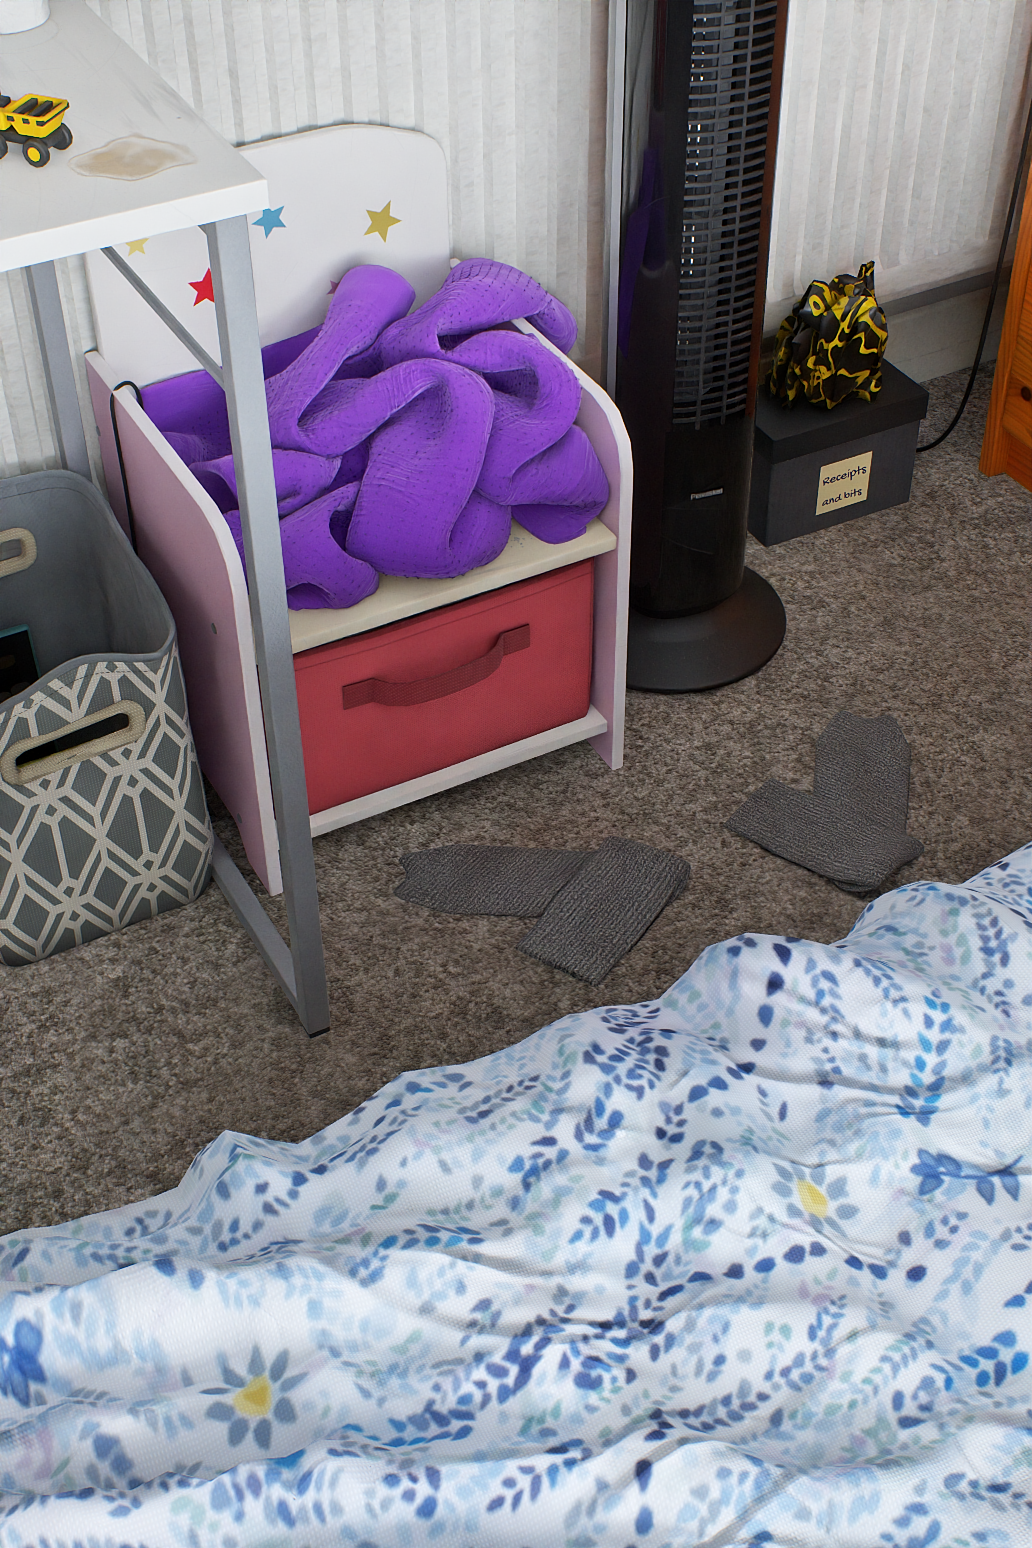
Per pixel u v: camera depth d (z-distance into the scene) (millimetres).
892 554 2121
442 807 1831
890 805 1821
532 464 1641
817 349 2008
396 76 1713
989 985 833
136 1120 1563
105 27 1321
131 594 1704
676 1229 736
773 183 1689
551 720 1818
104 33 1314
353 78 1695
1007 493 2205
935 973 842
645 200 1670
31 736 1541
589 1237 728
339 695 1672
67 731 1553
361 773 1739
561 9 1752
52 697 1526
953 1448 669
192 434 1781
